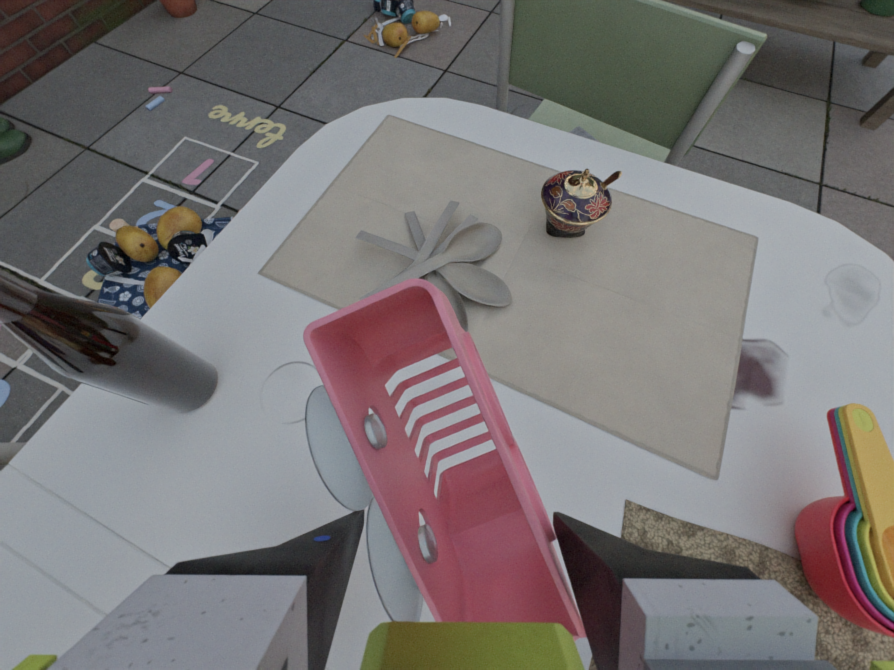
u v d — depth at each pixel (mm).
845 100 1692
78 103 1648
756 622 81
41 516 339
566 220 418
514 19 589
